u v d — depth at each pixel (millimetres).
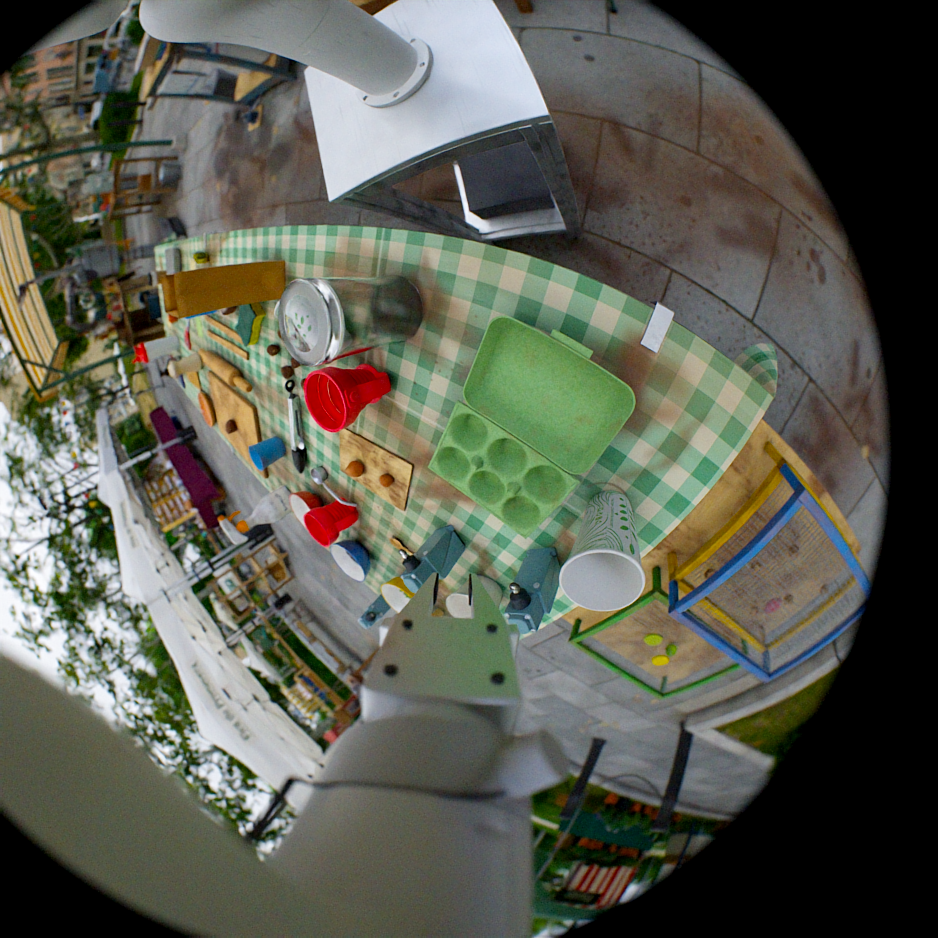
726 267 281
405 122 211
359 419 470
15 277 1380
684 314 441
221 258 569
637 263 483
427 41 118
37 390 1751
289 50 99
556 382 241
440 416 359
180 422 6641
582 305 195
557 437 260
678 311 452
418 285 298
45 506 5294
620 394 197
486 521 376
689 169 214
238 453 1046
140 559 3042
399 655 109
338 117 249
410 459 429
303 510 740
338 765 53
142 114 2122
